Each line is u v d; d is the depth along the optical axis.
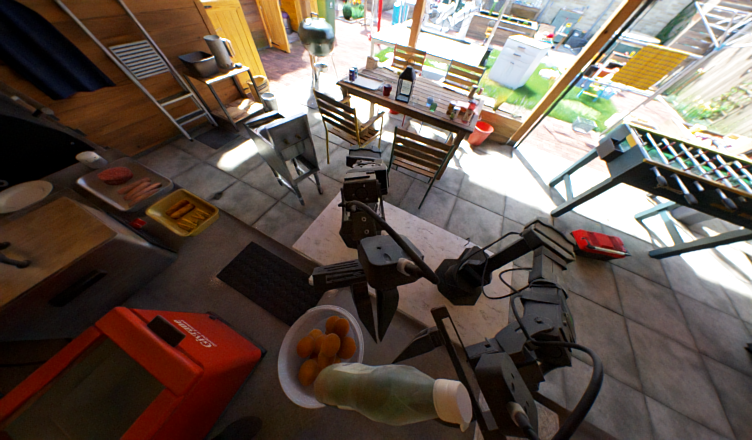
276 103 2.745
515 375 0.167
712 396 1.394
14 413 0.271
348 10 5.919
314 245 0.812
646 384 1.390
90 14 1.462
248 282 0.650
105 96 1.692
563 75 2.185
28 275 0.417
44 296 0.427
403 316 0.647
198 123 2.397
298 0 4.187
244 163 2.175
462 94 2.102
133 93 1.825
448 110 1.778
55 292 0.439
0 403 0.270
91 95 1.626
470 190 2.326
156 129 2.080
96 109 1.681
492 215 2.137
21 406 0.274
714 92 4.326
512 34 6.276
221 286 0.639
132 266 0.551
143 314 0.366
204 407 0.371
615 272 1.895
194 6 1.921
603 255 1.844
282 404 0.500
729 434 1.283
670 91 5.300
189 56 1.974
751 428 1.315
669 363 1.486
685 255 2.121
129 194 0.768
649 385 1.389
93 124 1.702
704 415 1.326
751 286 1.984
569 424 0.106
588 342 1.506
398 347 0.593
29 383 0.283
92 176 0.805
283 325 0.596
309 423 0.486
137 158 2.047
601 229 2.200
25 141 0.732
